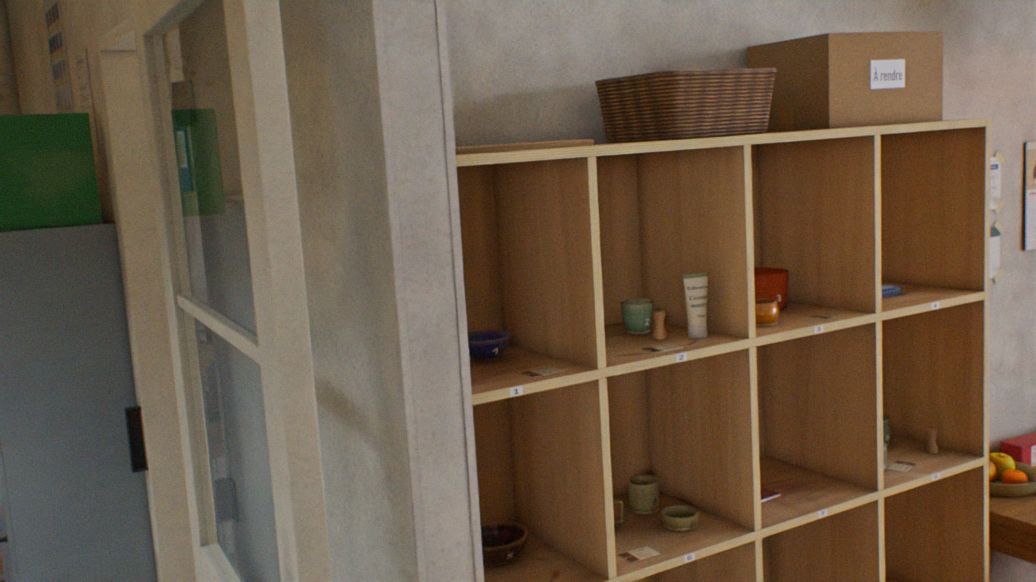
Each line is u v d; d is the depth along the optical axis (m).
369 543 1.490
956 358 2.484
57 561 2.972
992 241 2.956
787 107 2.274
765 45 2.314
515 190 2.014
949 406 2.519
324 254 1.499
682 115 1.965
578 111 2.185
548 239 1.932
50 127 2.870
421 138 1.291
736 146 1.990
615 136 2.090
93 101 3.020
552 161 1.886
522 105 2.113
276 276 1.219
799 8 2.487
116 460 3.028
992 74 2.888
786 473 2.420
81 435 2.972
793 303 2.397
